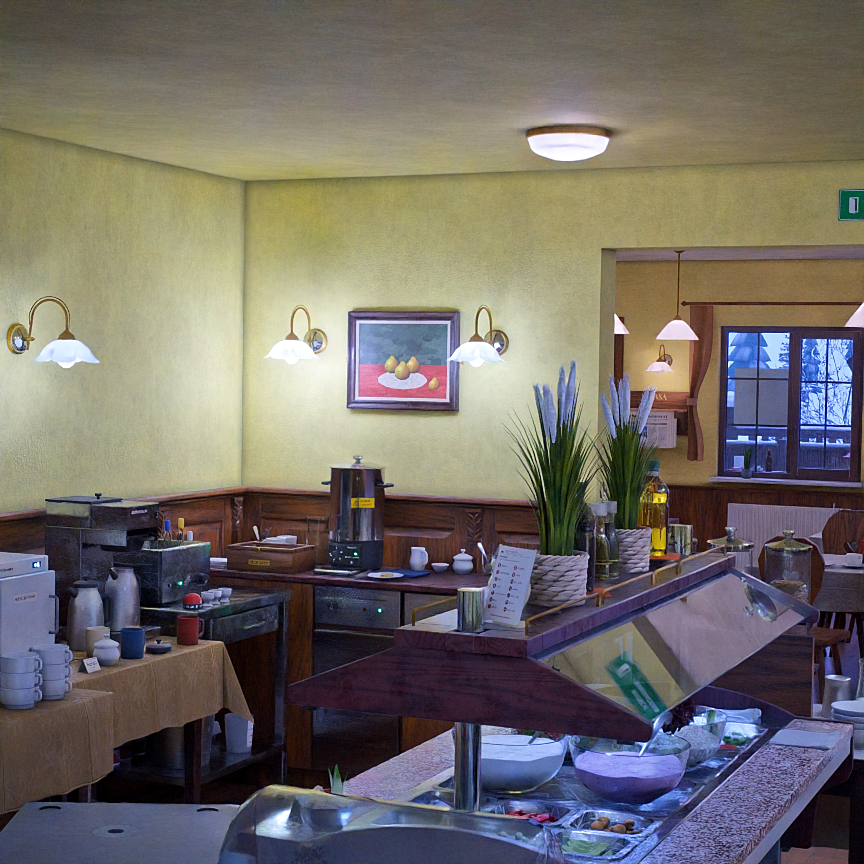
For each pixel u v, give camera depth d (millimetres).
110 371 6449
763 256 13286
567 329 6754
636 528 3998
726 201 6474
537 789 3584
